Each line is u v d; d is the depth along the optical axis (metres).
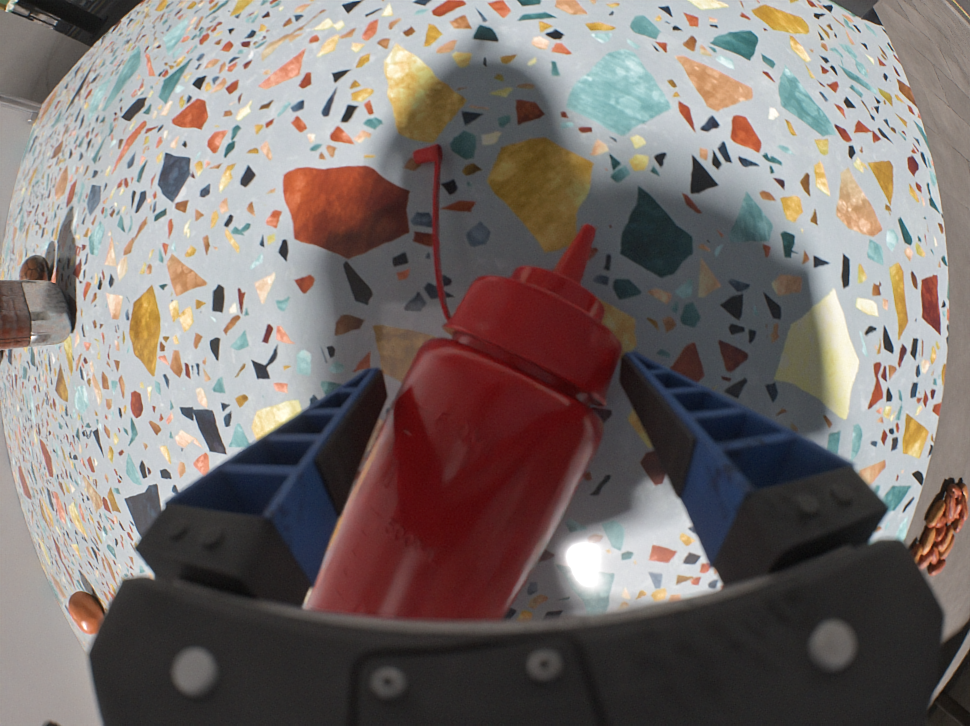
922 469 0.134
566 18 0.134
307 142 0.156
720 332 0.146
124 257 0.179
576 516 0.162
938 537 0.695
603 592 0.165
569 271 0.122
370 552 0.094
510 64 0.141
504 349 0.099
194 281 0.172
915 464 0.135
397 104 0.149
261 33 0.150
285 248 0.163
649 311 0.149
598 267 0.149
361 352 0.164
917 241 0.121
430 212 0.154
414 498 0.093
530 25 0.137
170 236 0.171
